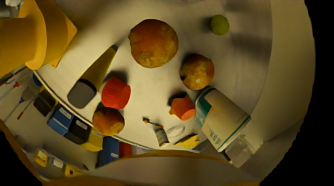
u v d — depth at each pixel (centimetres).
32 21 6.6
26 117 31.1
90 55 18.9
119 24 18.4
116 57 20.5
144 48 16.0
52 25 10.2
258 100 24.2
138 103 25.9
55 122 56.5
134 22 19.0
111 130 19.7
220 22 18.2
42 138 35.8
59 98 19.4
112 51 14.4
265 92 19.0
